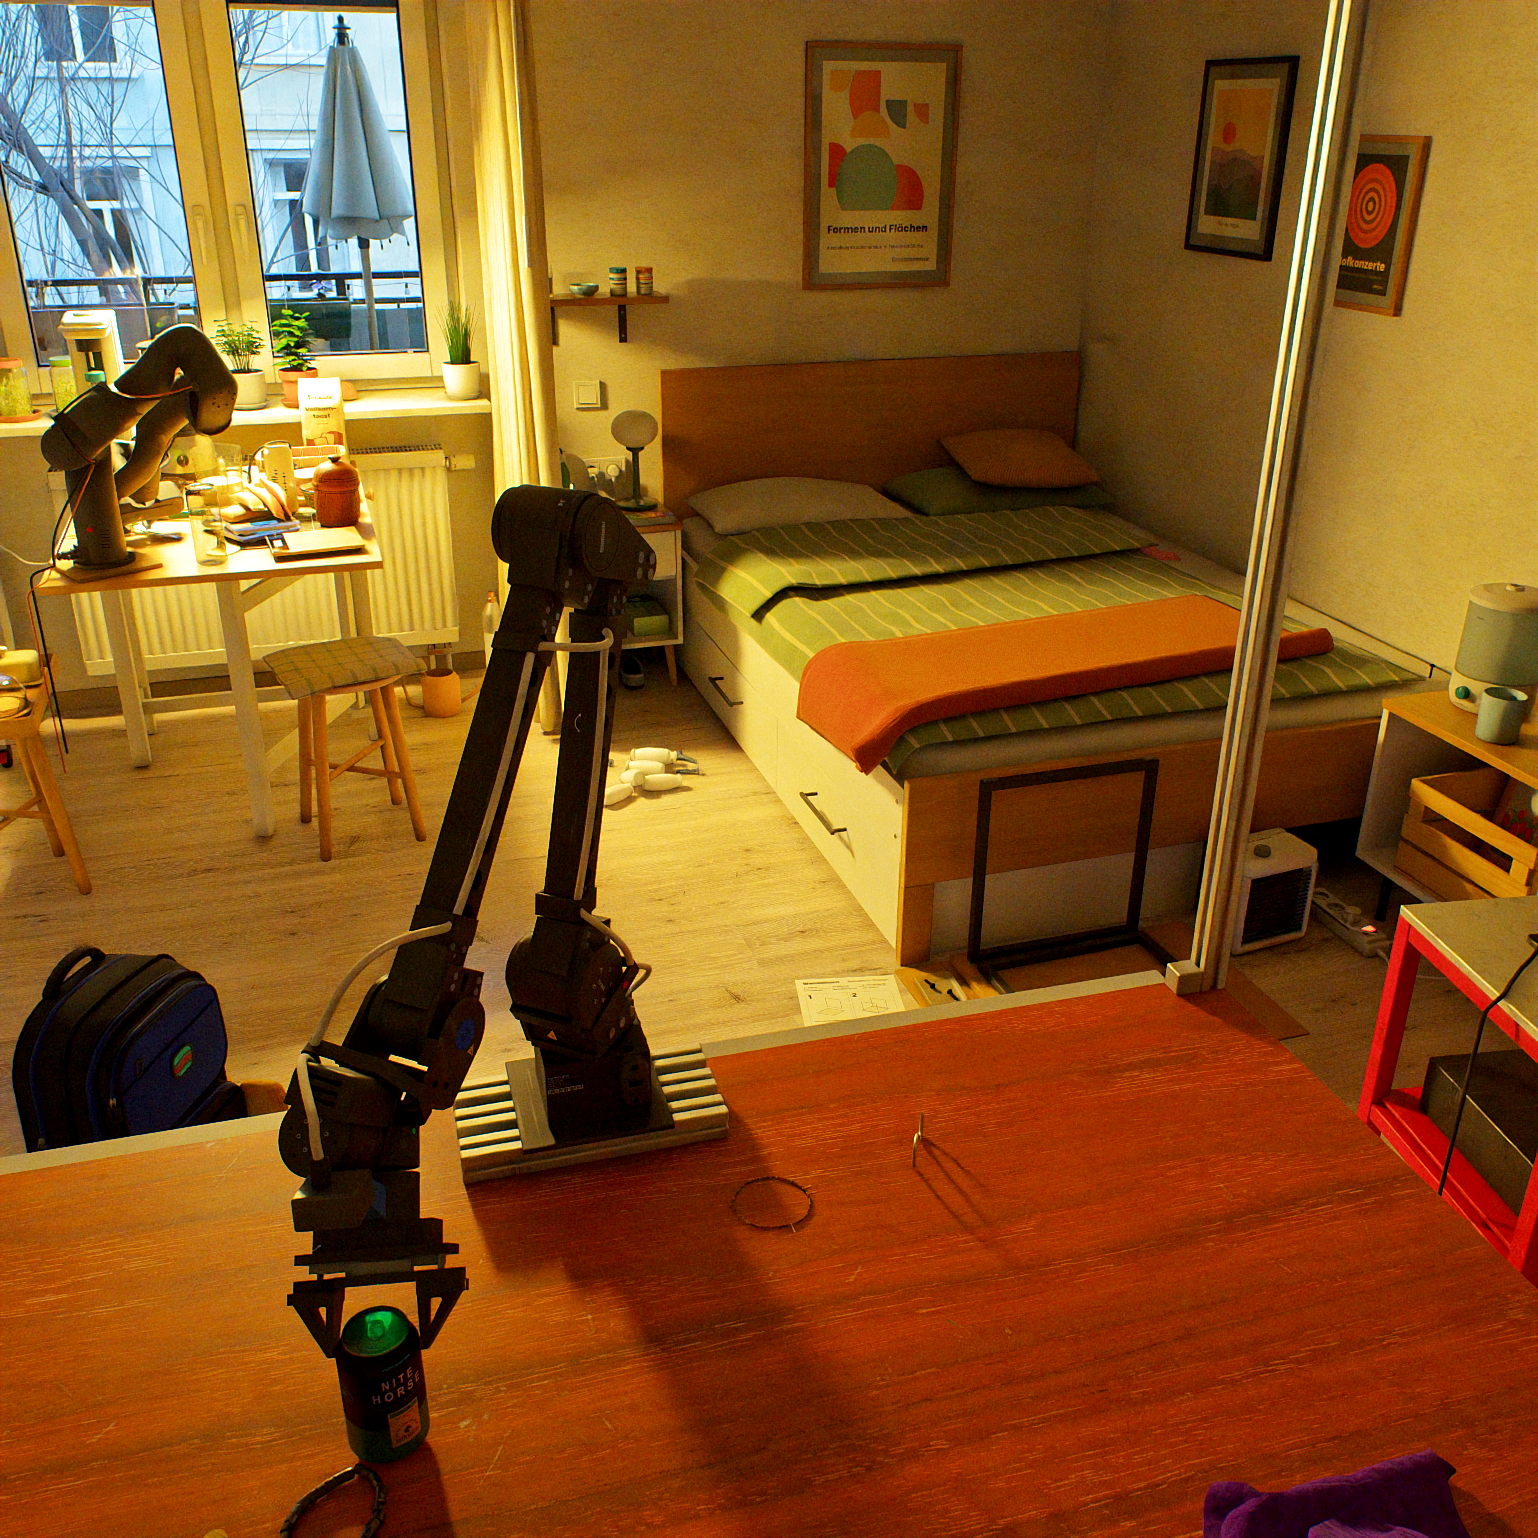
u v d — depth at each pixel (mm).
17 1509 1003
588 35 4098
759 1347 1139
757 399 4607
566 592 1120
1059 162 4667
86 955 2296
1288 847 3108
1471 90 3212
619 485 4641
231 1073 2737
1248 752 1496
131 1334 1146
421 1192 1299
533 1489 1020
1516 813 3128
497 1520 997
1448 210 3317
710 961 3110
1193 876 3288
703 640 4368
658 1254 1231
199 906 3308
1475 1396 1100
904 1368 1121
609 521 1142
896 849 3031
